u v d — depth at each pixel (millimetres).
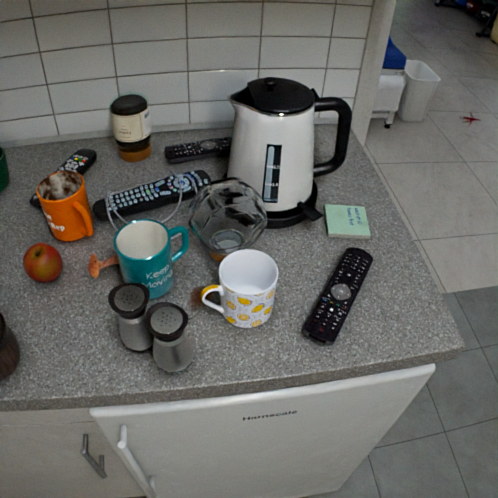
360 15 870
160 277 657
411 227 2162
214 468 890
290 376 614
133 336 583
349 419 791
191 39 860
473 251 2074
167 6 800
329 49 922
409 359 644
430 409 1523
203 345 638
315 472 1051
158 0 787
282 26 869
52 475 934
